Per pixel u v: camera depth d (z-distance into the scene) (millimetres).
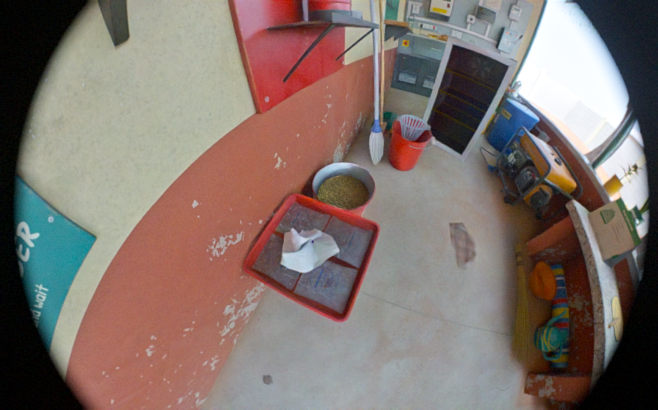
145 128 148
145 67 110
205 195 295
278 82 336
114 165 122
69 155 61
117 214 139
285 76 334
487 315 558
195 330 328
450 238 810
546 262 623
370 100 1346
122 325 141
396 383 455
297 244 438
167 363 231
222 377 450
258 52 247
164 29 101
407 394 421
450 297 637
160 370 207
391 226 866
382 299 664
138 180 162
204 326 361
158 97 147
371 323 607
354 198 748
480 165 1174
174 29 113
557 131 696
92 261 104
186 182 245
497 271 674
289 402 419
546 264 572
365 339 570
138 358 159
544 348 330
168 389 217
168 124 179
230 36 193
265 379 468
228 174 336
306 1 261
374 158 1117
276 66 306
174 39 122
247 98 300
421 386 433
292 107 455
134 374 138
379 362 512
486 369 413
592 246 259
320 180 784
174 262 254
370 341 564
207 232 324
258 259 510
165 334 235
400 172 1097
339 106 774
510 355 415
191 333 314
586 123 2456
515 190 1013
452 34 1371
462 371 436
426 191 1001
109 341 109
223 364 479
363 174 775
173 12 95
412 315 612
